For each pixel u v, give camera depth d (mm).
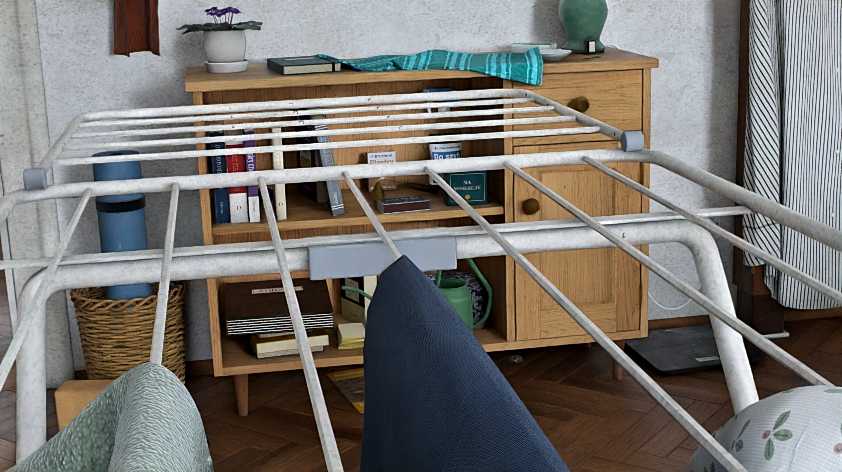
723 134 3218
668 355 3056
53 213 2920
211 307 2697
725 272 3314
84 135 1162
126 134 1169
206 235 2657
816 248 3127
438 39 3019
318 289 2943
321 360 2773
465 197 2800
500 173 2788
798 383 2900
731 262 3311
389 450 614
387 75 2634
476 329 2947
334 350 2828
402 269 680
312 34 2960
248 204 2726
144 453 430
